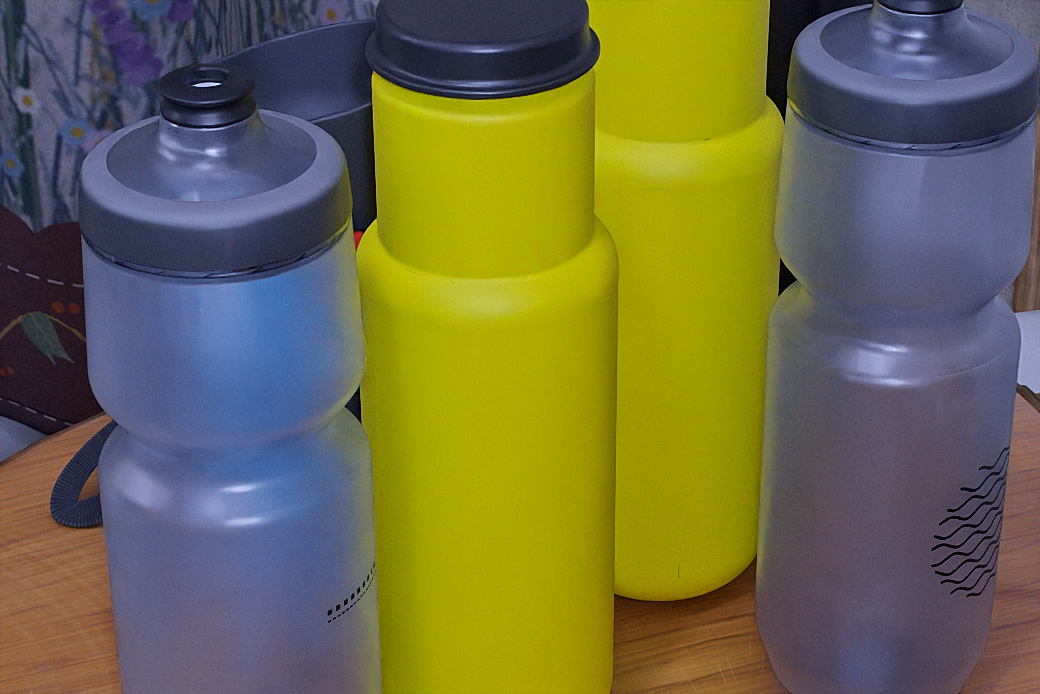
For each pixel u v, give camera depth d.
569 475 0.685
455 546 0.690
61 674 0.785
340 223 0.614
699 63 0.714
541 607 0.702
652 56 0.712
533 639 0.707
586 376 0.674
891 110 0.650
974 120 0.652
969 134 0.653
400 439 0.681
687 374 0.758
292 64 0.815
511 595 0.697
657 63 0.713
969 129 0.652
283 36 0.811
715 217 0.733
